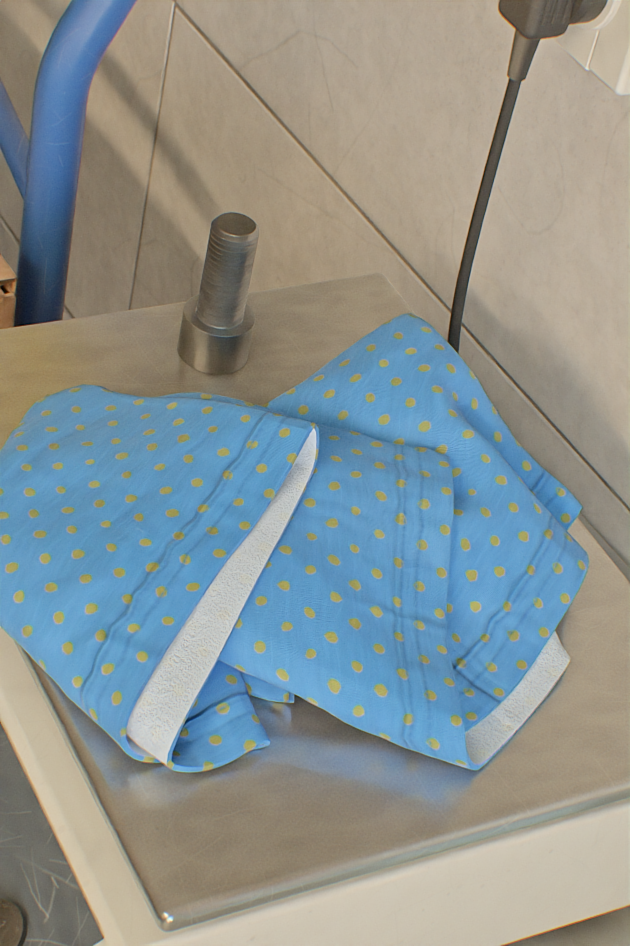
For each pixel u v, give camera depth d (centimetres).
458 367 83.6
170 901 66.9
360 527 76.7
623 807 76.1
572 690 77.2
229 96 123.3
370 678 72.6
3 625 73.2
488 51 100.3
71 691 71.3
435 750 72.2
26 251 103.3
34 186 100.7
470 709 74.8
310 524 76.3
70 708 72.2
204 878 67.8
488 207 102.9
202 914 67.1
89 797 72.0
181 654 71.6
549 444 102.5
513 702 75.8
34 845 70.9
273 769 71.7
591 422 99.1
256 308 91.6
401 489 78.2
